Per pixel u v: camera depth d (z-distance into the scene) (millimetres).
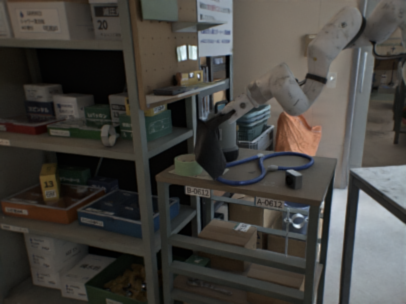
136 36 1235
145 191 1412
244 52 3382
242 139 3057
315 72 1140
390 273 2247
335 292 2081
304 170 1416
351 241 1438
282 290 1344
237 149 1528
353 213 1399
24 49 1955
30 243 1941
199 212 1889
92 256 2077
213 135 1261
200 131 1276
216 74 3540
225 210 3045
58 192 1843
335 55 1105
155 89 1296
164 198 1382
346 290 1507
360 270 2271
